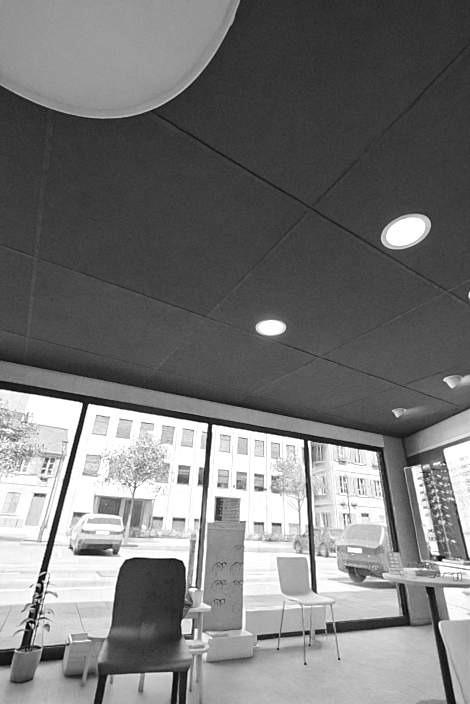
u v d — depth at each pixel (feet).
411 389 12.489
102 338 9.927
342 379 11.918
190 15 1.765
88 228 6.247
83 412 12.172
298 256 6.683
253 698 7.636
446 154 4.801
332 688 8.291
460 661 3.441
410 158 4.871
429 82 4.050
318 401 13.999
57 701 7.161
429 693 8.239
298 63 3.932
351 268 6.930
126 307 8.468
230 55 3.889
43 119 4.583
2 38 1.878
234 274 7.224
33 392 11.716
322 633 12.795
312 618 12.092
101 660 5.135
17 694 7.381
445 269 6.855
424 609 15.025
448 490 14.511
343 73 4.002
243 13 3.569
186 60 1.936
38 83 2.065
